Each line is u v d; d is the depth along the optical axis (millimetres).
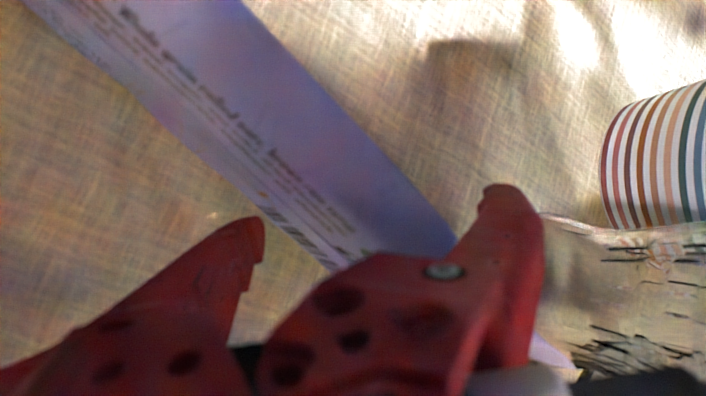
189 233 132
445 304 53
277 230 144
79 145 119
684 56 254
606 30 221
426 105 171
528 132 196
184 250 131
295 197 100
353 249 106
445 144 175
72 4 85
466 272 62
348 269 65
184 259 109
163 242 128
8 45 112
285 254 145
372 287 59
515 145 192
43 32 115
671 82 248
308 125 89
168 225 129
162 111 107
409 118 167
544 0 201
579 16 212
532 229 96
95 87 121
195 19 79
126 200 124
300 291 147
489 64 186
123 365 54
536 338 111
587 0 215
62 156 117
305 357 52
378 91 161
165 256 129
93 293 120
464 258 88
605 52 221
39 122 115
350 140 93
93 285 120
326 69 152
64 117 117
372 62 160
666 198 190
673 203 188
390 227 97
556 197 204
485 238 94
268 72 85
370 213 95
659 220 197
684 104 191
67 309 118
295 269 147
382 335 51
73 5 86
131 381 51
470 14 181
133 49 86
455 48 177
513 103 192
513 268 83
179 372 54
